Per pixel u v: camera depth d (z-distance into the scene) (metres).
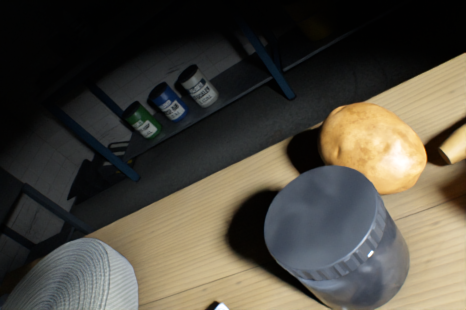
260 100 2.225
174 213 0.511
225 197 0.466
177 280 0.419
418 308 0.253
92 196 2.785
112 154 2.371
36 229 2.565
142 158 2.700
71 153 3.025
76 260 0.497
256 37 1.788
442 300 0.247
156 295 0.424
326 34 1.866
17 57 2.447
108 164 2.603
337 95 1.807
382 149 0.296
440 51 1.574
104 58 1.888
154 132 2.336
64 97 2.656
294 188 0.290
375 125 0.307
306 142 0.442
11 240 2.374
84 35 2.158
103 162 2.631
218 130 2.294
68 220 2.177
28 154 2.762
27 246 2.386
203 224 0.457
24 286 0.535
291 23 2.237
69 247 0.527
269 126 1.984
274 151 0.467
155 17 1.736
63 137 2.913
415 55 1.656
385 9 1.716
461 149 0.291
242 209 0.432
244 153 1.958
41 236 2.577
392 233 0.252
